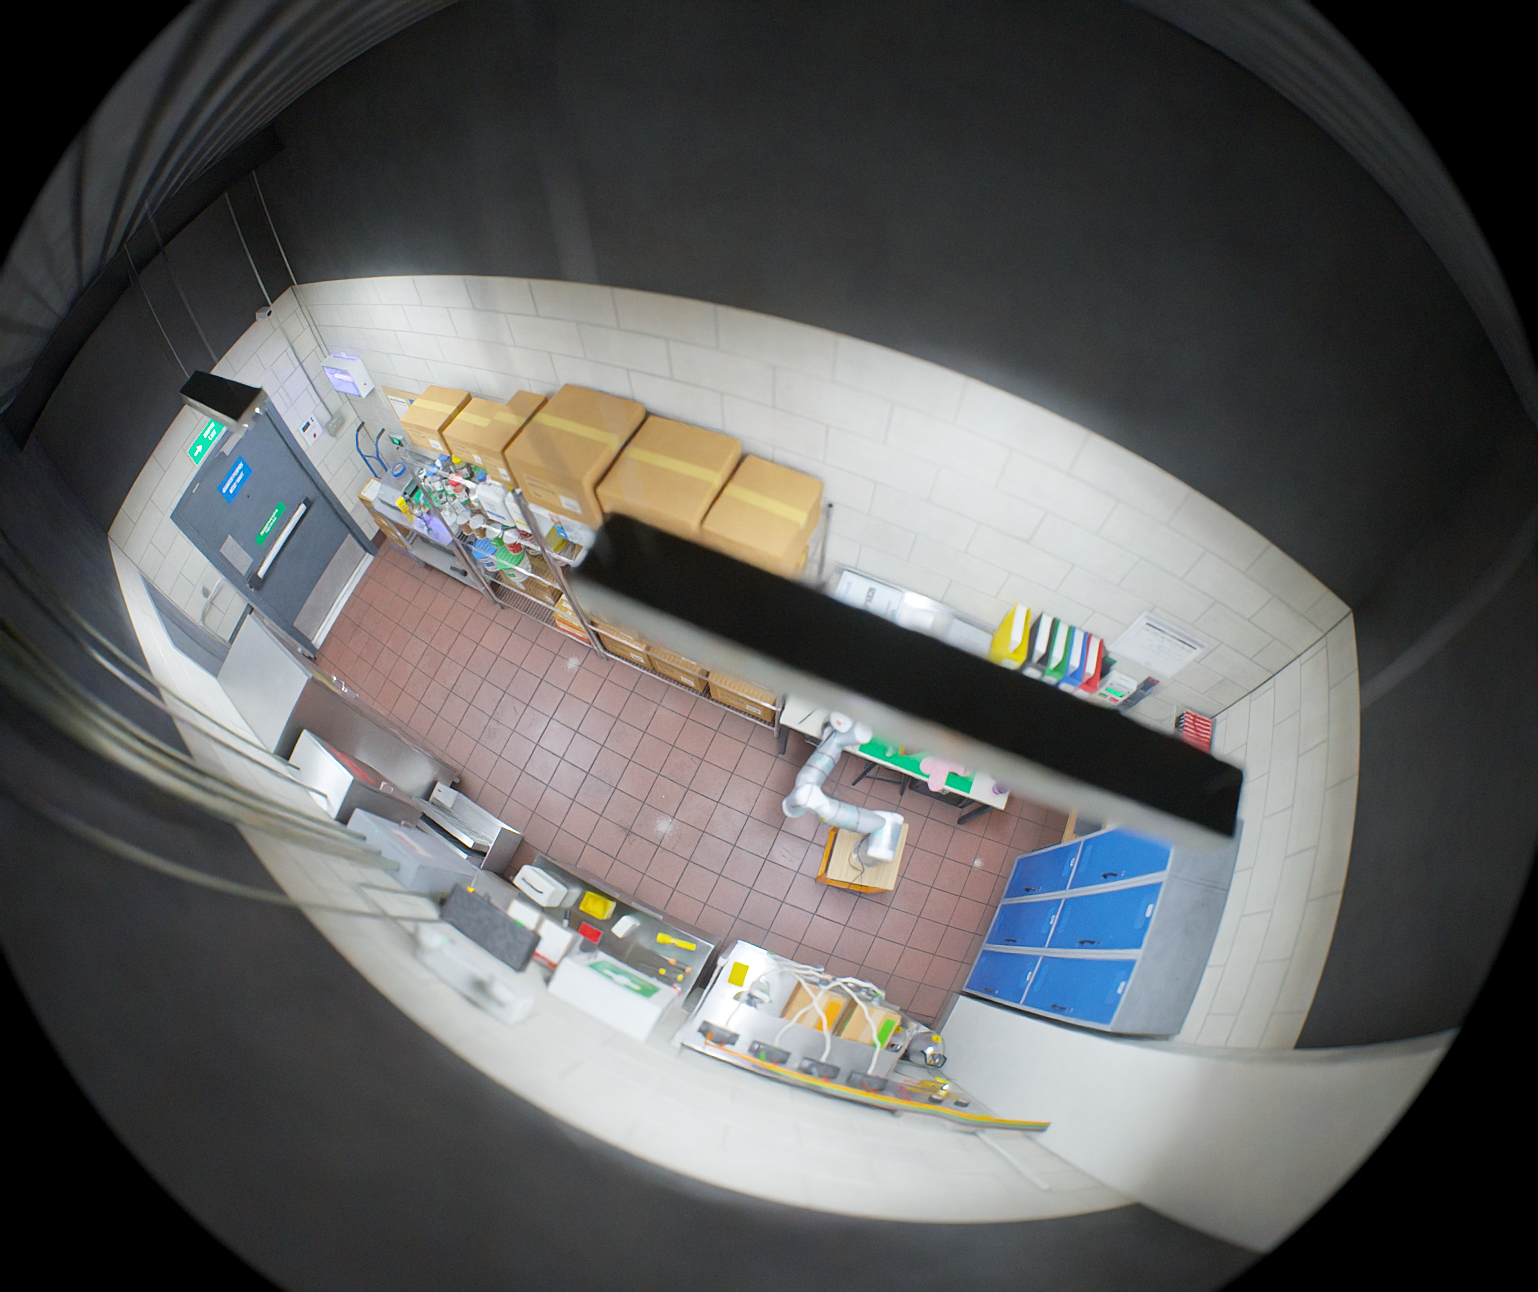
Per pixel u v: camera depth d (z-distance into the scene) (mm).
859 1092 1376
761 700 3304
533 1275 208
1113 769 765
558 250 1722
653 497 2081
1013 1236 441
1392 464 714
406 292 2176
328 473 3557
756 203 1335
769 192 1288
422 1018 840
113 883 286
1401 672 794
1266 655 1680
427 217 1698
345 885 1274
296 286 2337
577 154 1322
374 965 930
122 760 529
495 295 2031
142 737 701
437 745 3670
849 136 1046
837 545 2574
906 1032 2595
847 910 3196
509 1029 1069
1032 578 2148
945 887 3226
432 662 3955
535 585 3715
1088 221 947
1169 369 1145
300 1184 136
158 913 364
